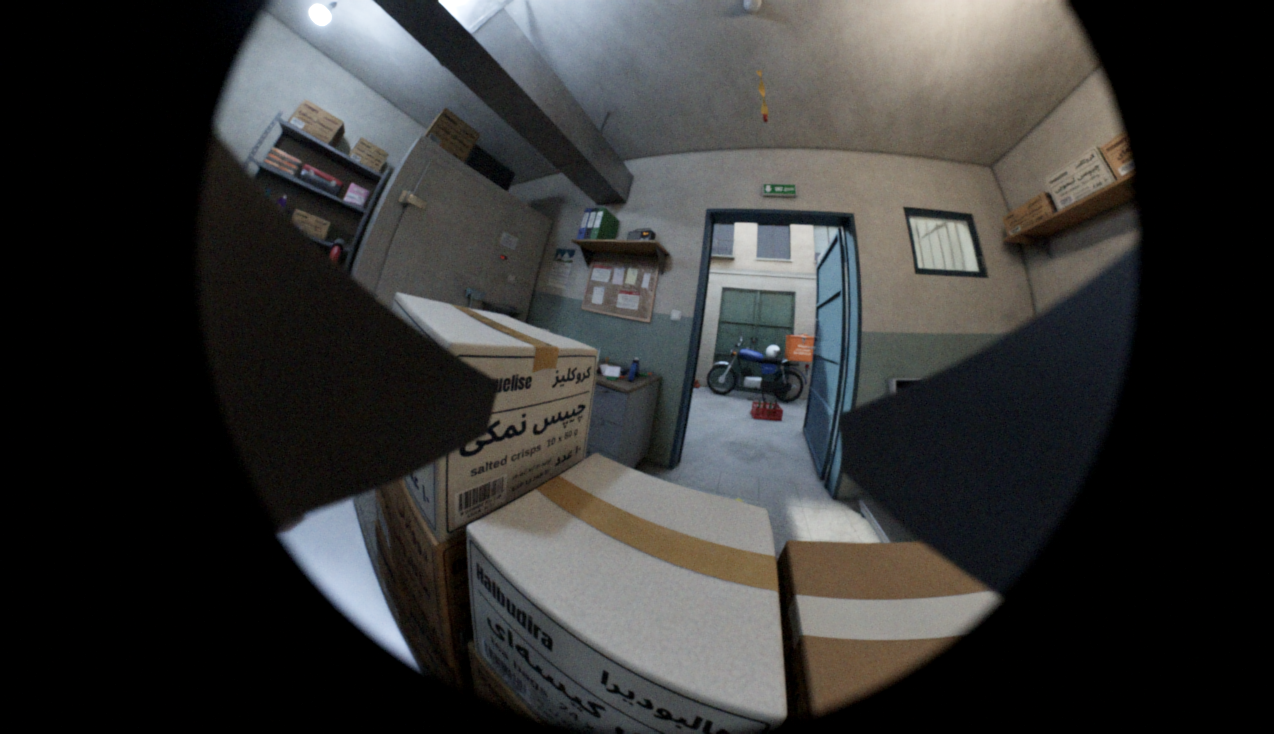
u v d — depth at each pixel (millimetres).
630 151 2430
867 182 1590
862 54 937
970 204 1158
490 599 81
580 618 72
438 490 128
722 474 1396
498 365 227
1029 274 783
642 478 292
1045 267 648
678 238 2032
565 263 2390
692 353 1687
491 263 1933
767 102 1541
